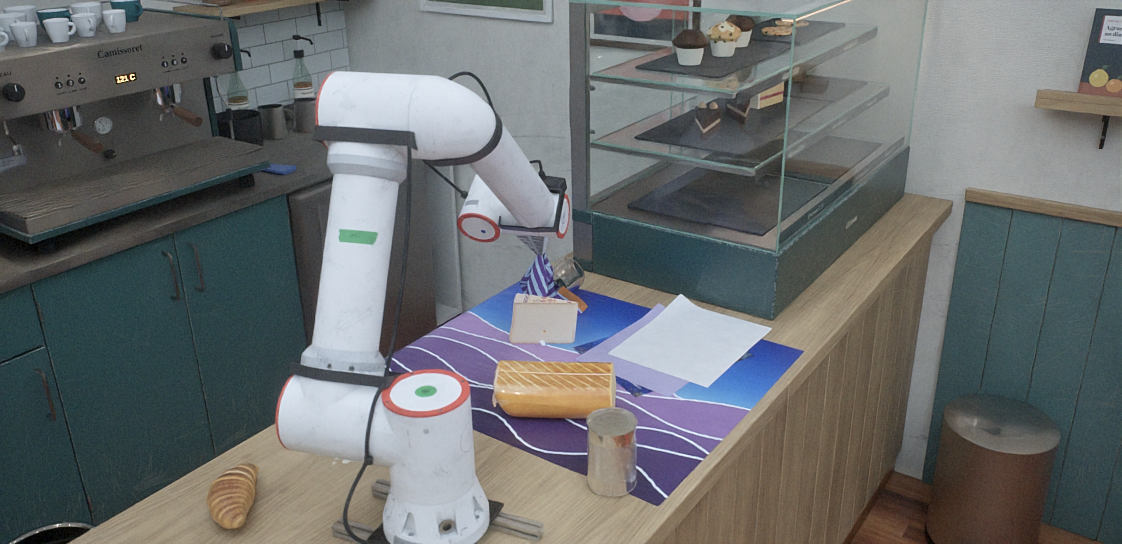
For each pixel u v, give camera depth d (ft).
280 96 11.607
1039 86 7.632
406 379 4.123
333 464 4.856
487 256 12.080
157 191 8.398
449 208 11.886
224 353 9.315
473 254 12.223
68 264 7.736
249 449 4.999
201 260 8.866
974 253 8.341
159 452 8.930
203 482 4.739
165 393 8.847
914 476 9.468
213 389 9.296
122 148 8.885
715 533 5.401
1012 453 7.655
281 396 4.117
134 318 8.413
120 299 8.261
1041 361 8.302
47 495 8.082
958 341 8.692
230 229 9.063
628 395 5.410
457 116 4.066
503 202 4.876
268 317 9.680
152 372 8.683
